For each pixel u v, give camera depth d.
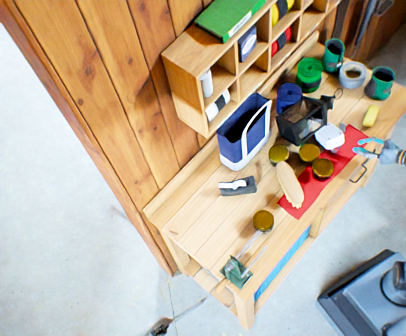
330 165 2.022
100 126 1.469
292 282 2.751
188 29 1.518
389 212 2.881
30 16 1.066
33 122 3.452
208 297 2.761
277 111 2.225
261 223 1.937
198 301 2.756
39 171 3.262
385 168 3.012
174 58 1.471
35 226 3.080
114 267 2.900
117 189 1.807
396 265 1.995
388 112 2.176
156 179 1.956
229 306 2.576
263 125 2.025
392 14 3.197
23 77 3.648
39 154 3.324
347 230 2.856
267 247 1.896
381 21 3.102
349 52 2.971
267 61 1.772
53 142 3.358
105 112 1.448
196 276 2.659
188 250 1.978
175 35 1.504
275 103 2.262
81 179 3.201
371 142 2.117
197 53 1.471
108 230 3.014
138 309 2.773
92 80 1.325
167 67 1.526
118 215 3.053
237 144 1.930
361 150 1.981
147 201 2.008
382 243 2.802
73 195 3.153
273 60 1.848
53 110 3.483
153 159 1.840
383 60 3.379
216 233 1.998
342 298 2.437
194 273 2.668
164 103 1.673
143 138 1.697
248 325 2.523
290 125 2.013
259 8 1.521
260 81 1.811
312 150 2.063
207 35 1.499
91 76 1.313
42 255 2.985
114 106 1.465
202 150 2.106
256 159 2.137
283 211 2.012
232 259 1.776
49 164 3.280
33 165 3.289
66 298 2.848
